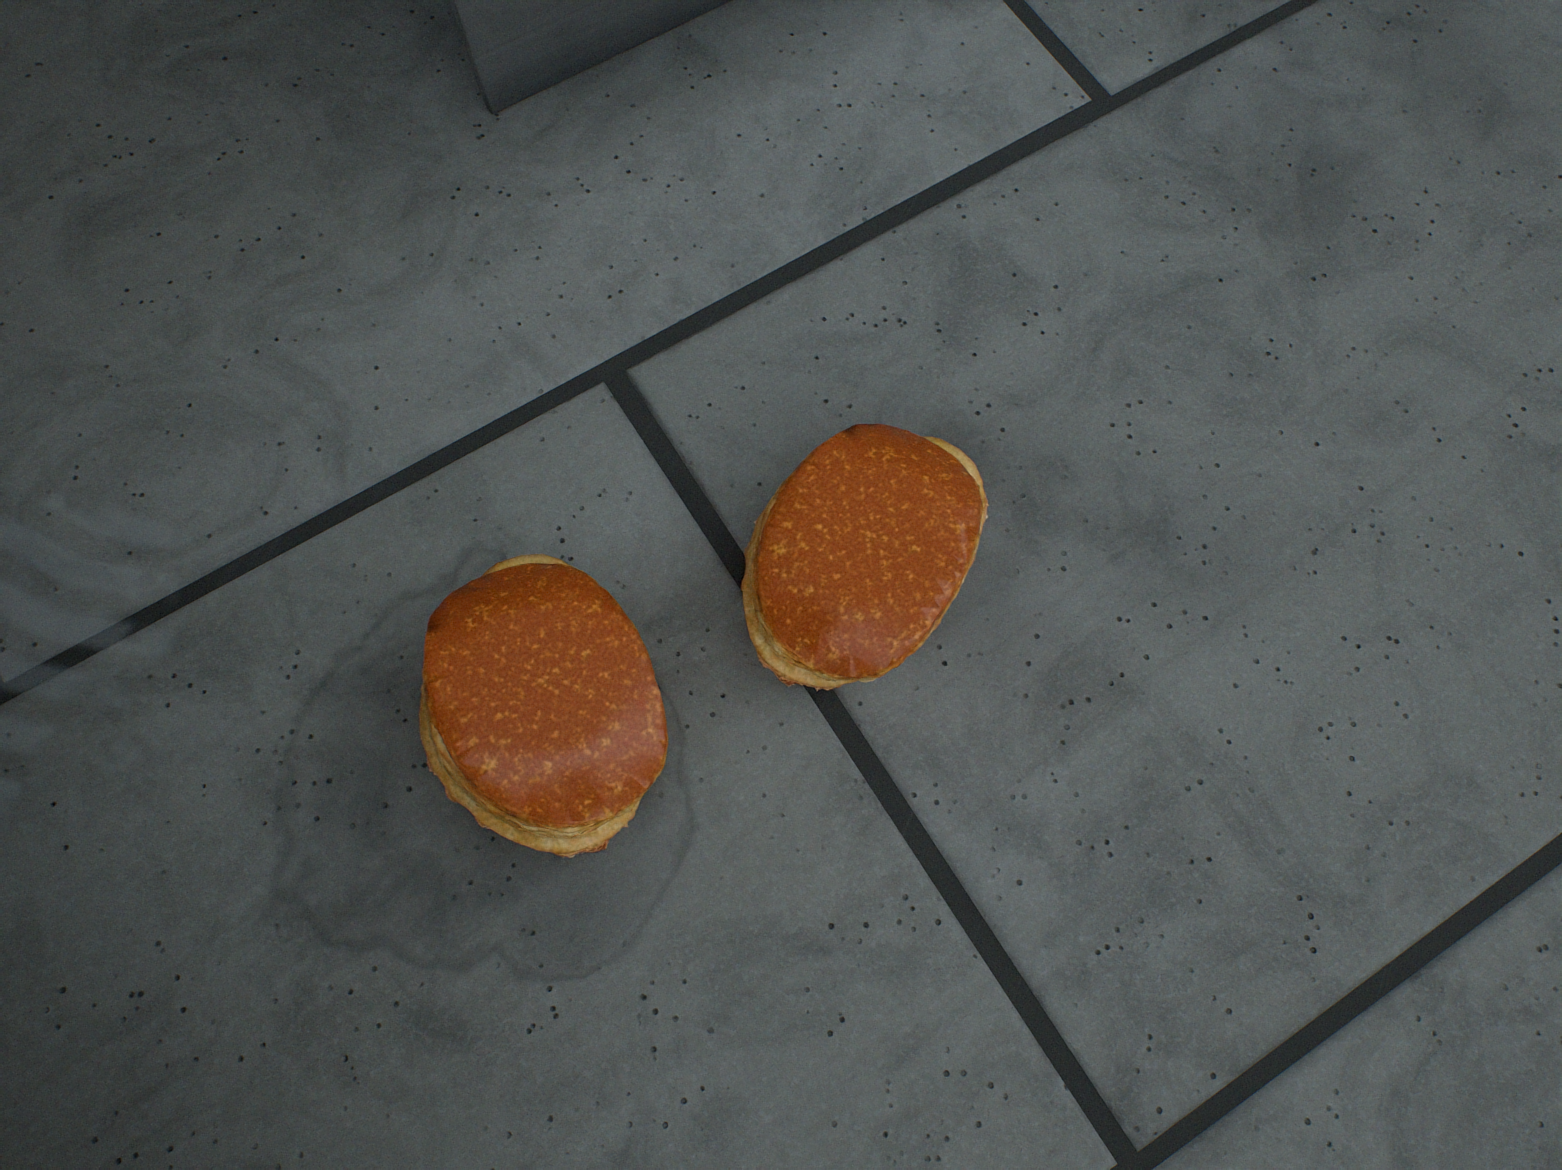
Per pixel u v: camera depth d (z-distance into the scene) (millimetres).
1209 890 446
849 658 418
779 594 429
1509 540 497
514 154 568
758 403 520
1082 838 453
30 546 495
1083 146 570
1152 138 571
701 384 523
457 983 434
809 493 438
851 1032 429
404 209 557
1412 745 466
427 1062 425
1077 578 491
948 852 451
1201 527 499
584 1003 432
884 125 576
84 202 558
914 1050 427
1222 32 596
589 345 531
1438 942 442
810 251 551
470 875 448
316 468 509
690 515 503
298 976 435
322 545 496
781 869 449
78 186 561
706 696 473
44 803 458
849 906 444
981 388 522
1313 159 567
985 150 571
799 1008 432
